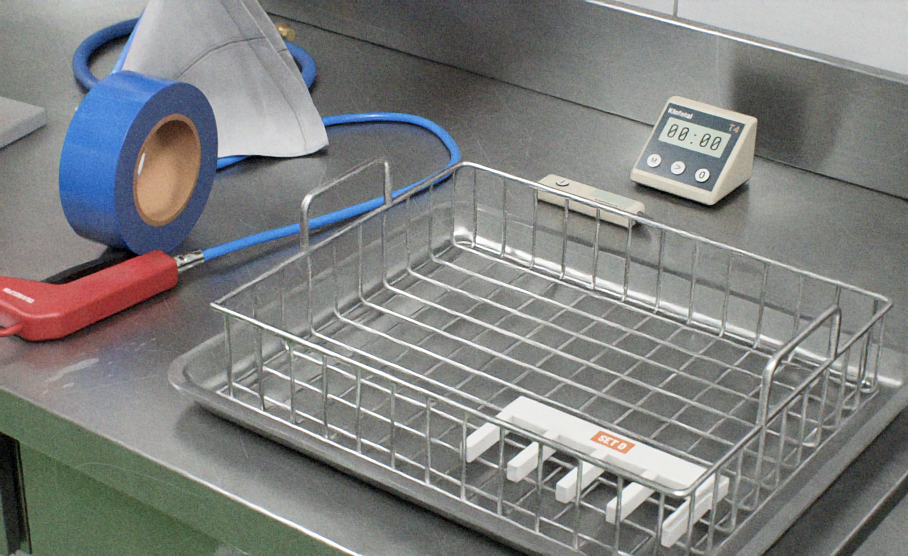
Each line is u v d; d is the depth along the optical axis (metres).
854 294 1.338
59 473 1.261
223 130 1.546
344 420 1.181
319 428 1.173
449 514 1.080
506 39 1.652
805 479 1.131
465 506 1.061
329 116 1.583
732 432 1.175
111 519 1.245
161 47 1.476
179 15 1.469
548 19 1.615
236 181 1.487
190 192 1.387
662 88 1.572
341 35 1.770
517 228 1.377
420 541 1.073
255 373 1.229
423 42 1.712
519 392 1.213
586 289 1.336
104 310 1.284
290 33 1.743
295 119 1.531
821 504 1.110
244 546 1.121
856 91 1.461
